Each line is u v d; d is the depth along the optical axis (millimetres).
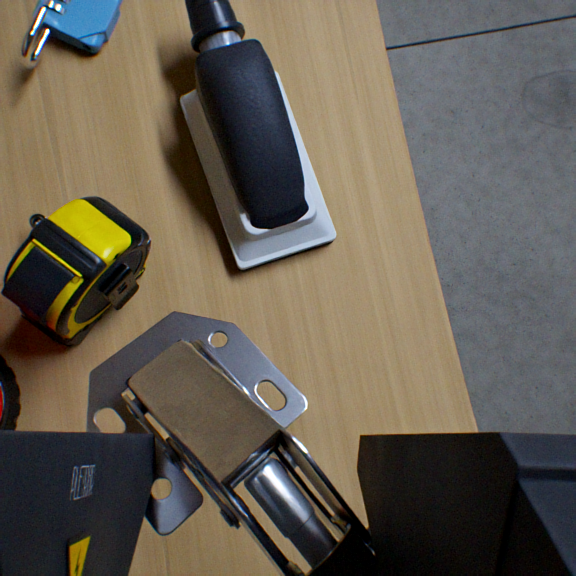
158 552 365
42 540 74
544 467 60
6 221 390
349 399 391
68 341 358
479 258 1367
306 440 384
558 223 1397
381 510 124
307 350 393
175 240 398
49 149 400
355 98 426
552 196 1407
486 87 1438
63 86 408
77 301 316
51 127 403
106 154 403
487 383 1320
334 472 382
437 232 1368
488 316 1346
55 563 80
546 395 1327
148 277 392
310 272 402
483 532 69
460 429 394
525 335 1346
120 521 115
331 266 404
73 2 403
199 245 399
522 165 1413
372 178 418
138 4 423
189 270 395
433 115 1415
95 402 162
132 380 155
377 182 417
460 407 396
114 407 162
